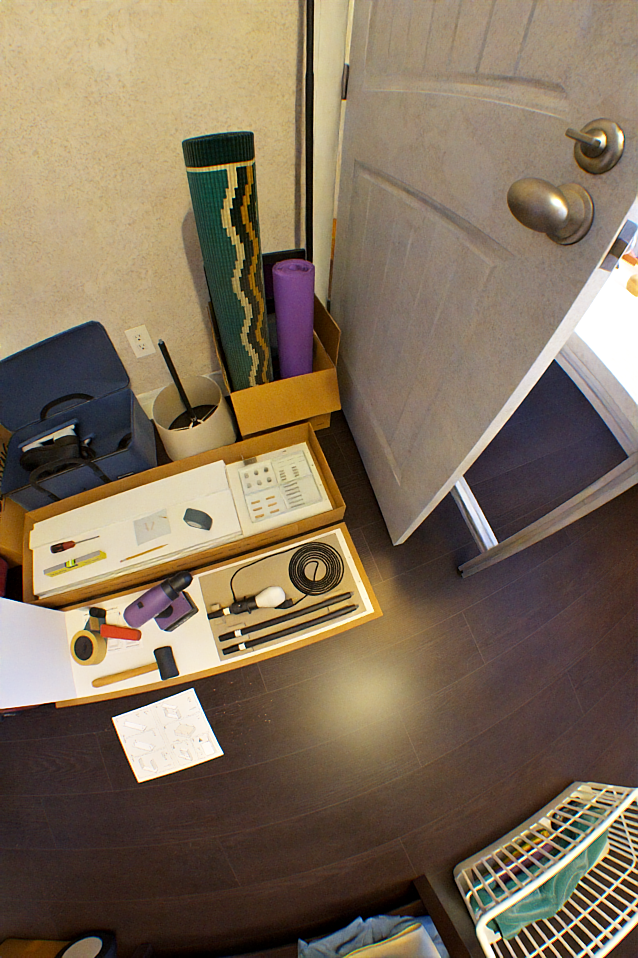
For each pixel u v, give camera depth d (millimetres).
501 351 376
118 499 941
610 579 969
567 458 1227
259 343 785
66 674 689
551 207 180
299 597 893
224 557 958
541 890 385
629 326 439
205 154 365
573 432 1306
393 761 702
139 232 619
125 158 447
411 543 1015
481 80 204
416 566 980
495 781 659
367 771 687
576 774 641
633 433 347
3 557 781
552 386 1449
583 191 178
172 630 810
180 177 543
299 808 627
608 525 1080
